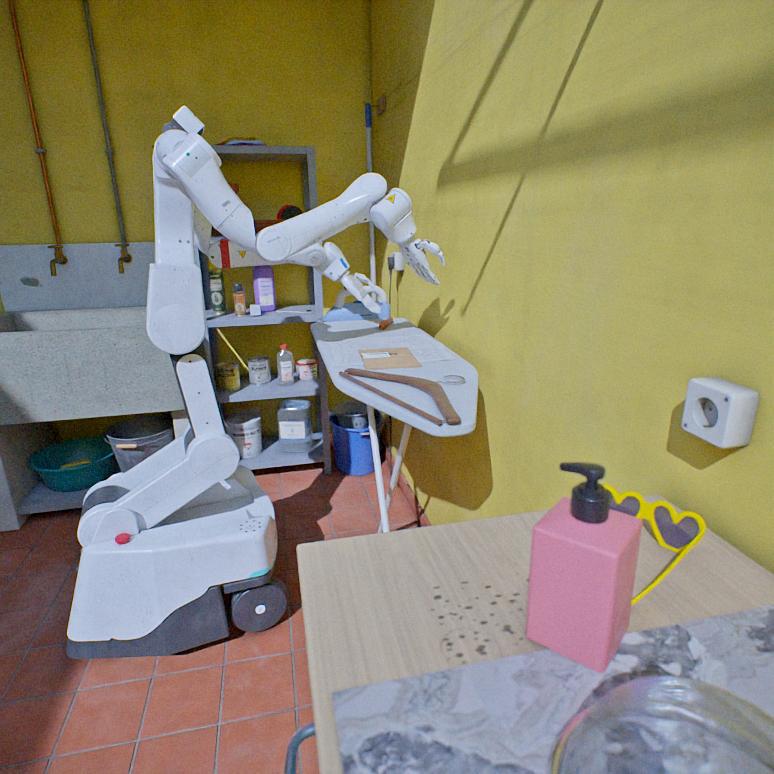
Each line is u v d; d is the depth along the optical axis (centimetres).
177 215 143.2
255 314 246.3
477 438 154.7
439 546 67.4
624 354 86.9
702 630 53.0
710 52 66.0
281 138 252.6
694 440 73.6
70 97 229.9
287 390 256.9
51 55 224.2
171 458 173.3
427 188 181.9
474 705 45.3
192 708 143.2
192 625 155.1
